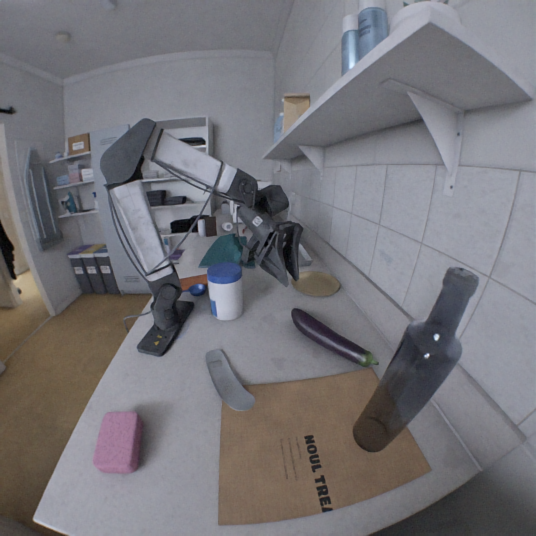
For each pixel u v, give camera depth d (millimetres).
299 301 590
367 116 343
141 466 187
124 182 297
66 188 1825
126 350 382
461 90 155
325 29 571
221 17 1060
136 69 1516
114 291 2180
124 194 305
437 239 299
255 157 2102
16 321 1456
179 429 248
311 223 1011
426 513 204
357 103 286
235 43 1441
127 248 1944
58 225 1751
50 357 1187
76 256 1922
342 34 297
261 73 1726
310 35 726
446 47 99
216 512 151
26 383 907
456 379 232
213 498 166
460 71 122
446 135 224
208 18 1056
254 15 1058
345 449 222
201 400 300
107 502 132
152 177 1800
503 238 179
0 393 747
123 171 281
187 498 162
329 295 620
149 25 1005
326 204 807
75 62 1144
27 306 1731
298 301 590
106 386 292
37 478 450
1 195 2027
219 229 1366
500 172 170
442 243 288
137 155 283
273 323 499
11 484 355
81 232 2145
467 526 122
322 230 869
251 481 188
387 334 428
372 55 156
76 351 1315
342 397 303
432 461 180
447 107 205
